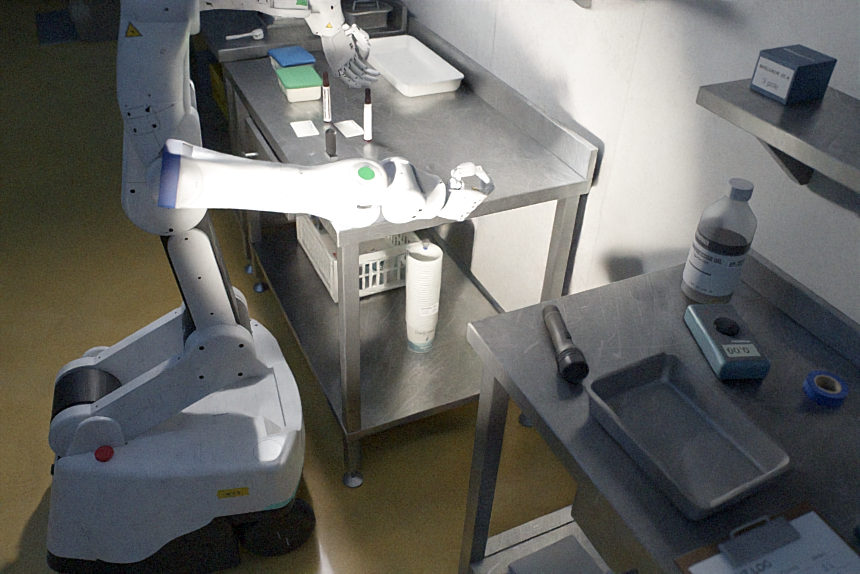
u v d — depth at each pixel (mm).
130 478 1618
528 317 1279
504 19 2071
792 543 928
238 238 3049
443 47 2293
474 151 1872
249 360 1674
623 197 1771
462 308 2386
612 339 1242
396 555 1904
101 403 1640
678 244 1634
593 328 1263
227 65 2273
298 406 1870
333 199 1213
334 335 2253
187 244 1494
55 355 2443
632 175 1723
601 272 1921
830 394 1129
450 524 1987
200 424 1836
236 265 2896
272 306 2701
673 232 1640
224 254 2952
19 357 2427
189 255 1510
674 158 1585
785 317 1311
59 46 4745
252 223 2590
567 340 1181
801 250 1341
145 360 1792
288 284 2448
